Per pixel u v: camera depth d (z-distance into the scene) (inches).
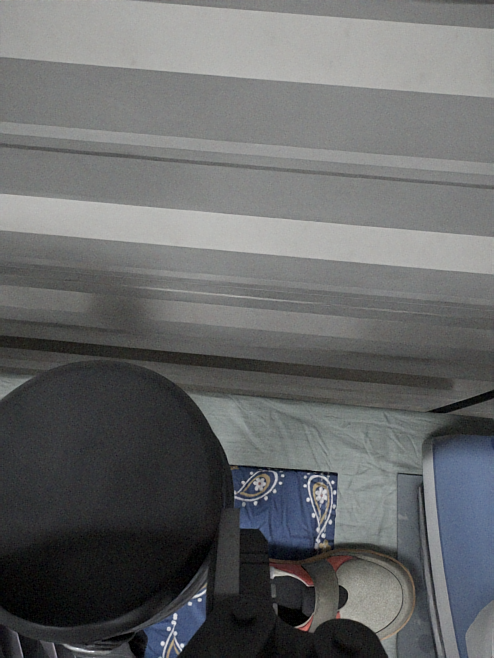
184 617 16.14
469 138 9.59
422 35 8.45
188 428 5.24
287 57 8.63
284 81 8.74
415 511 17.16
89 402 5.30
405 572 16.01
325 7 8.28
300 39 8.54
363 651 3.69
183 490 5.01
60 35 8.68
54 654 14.71
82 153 10.98
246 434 18.06
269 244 14.29
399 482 17.46
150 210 14.15
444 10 8.16
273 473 17.61
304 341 20.79
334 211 12.15
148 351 25.59
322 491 17.43
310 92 8.91
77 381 5.38
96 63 8.78
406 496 17.31
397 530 17.00
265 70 8.70
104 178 11.77
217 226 14.20
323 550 16.82
